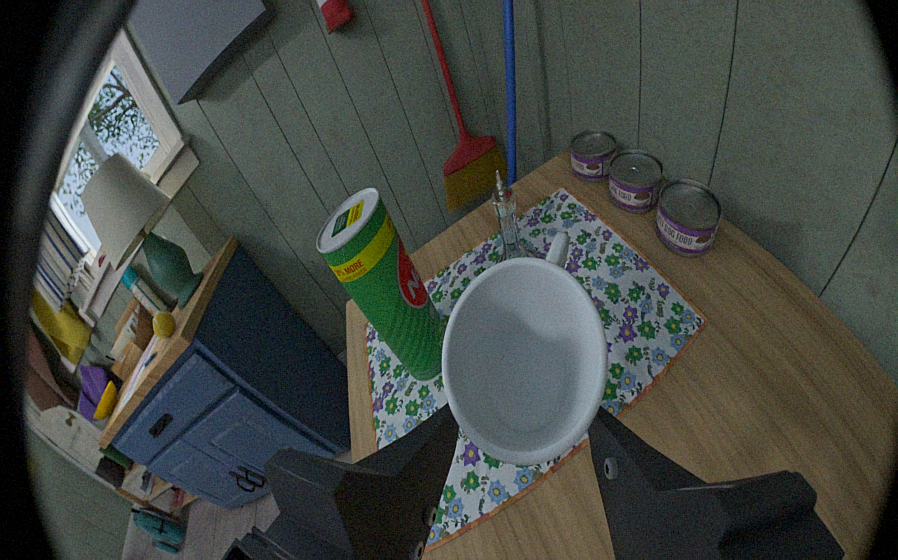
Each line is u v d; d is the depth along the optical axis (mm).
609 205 353
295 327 974
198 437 613
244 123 632
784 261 202
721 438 152
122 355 561
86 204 290
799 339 146
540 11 474
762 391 149
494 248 389
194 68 431
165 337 457
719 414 162
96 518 735
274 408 707
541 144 746
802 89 122
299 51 611
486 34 739
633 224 316
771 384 147
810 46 97
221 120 593
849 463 71
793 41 112
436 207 1055
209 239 733
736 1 152
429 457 87
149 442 531
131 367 599
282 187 780
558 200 399
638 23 290
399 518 68
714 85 225
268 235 833
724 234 247
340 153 812
